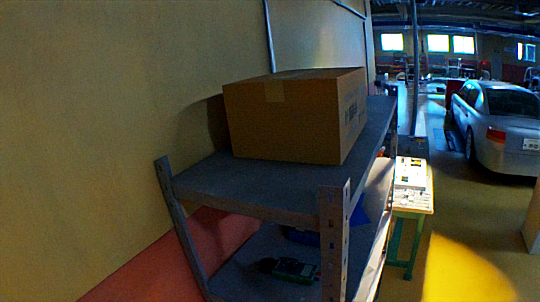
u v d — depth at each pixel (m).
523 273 1.627
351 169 0.580
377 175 1.350
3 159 0.276
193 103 0.710
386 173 1.358
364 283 1.134
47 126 0.358
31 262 0.316
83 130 0.433
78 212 0.427
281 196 0.503
